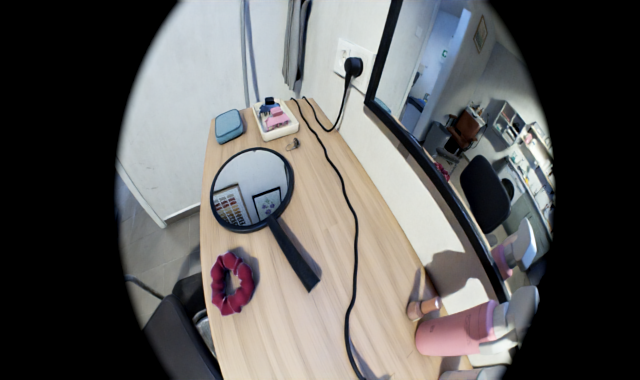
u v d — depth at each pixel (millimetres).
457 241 203
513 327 59
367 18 239
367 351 181
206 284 173
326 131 434
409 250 290
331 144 415
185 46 341
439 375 157
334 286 228
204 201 243
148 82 284
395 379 157
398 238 300
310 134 421
